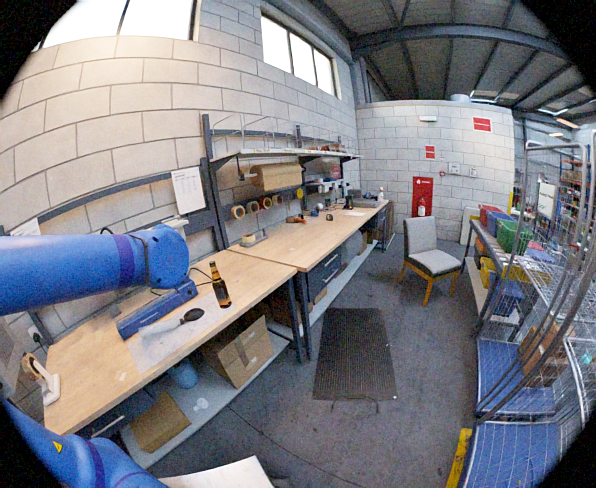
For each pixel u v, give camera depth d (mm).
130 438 572
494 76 2768
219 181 1443
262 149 1200
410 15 1688
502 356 877
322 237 1547
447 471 439
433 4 1106
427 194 3334
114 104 628
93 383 362
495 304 953
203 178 1275
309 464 721
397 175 3561
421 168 3217
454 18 1178
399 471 566
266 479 306
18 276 54
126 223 917
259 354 1229
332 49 2406
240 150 1067
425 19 1662
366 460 693
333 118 2755
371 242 3097
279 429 961
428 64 3618
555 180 3964
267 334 1277
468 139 2425
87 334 587
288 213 2231
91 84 432
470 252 2826
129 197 903
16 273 52
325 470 674
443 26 1549
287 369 1436
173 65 820
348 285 2476
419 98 6753
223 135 1371
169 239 272
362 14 1990
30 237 78
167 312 789
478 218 2017
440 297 1957
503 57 1610
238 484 282
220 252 1466
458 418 740
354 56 3048
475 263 1993
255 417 1045
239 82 1319
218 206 1408
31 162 290
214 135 1305
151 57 662
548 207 406
